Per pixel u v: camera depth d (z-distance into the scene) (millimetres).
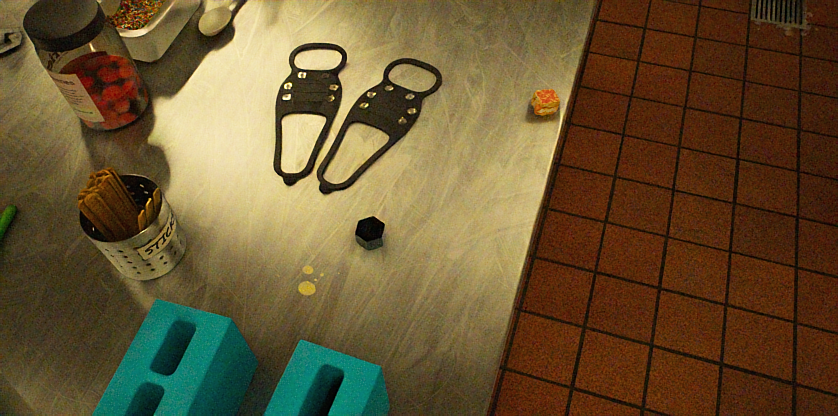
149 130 855
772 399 1525
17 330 706
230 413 630
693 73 2098
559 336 1630
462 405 642
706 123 1984
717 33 2193
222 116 863
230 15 953
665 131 1973
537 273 1729
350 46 926
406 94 866
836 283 1679
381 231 732
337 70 897
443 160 809
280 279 727
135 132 854
